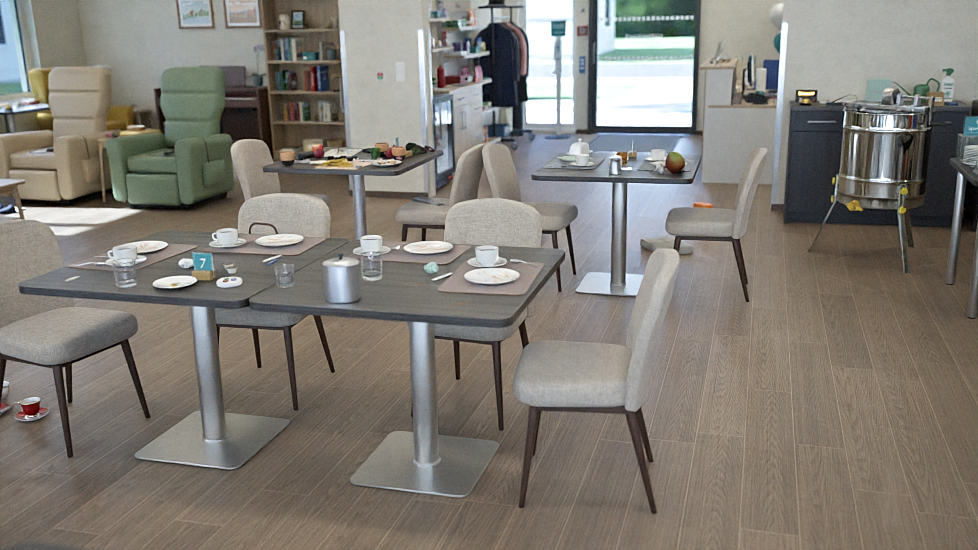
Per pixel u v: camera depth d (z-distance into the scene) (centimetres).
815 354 464.9
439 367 458.2
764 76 1017.0
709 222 542.1
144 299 322.9
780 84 762.3
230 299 314.7
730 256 648.9
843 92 751.2
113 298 326.4
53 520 327.5
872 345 475.5
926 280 583.5
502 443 376.5
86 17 1183.7
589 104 1279.7
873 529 310.6
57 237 748.9
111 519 327.0
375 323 525.2
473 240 418.8
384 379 444.8
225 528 319.2
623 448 370.1
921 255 640.6
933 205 709.4
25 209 860.1
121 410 417.0
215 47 1145.6
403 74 846.8
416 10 829.4
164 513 329.9
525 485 325.7
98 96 907.8
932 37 724.4
